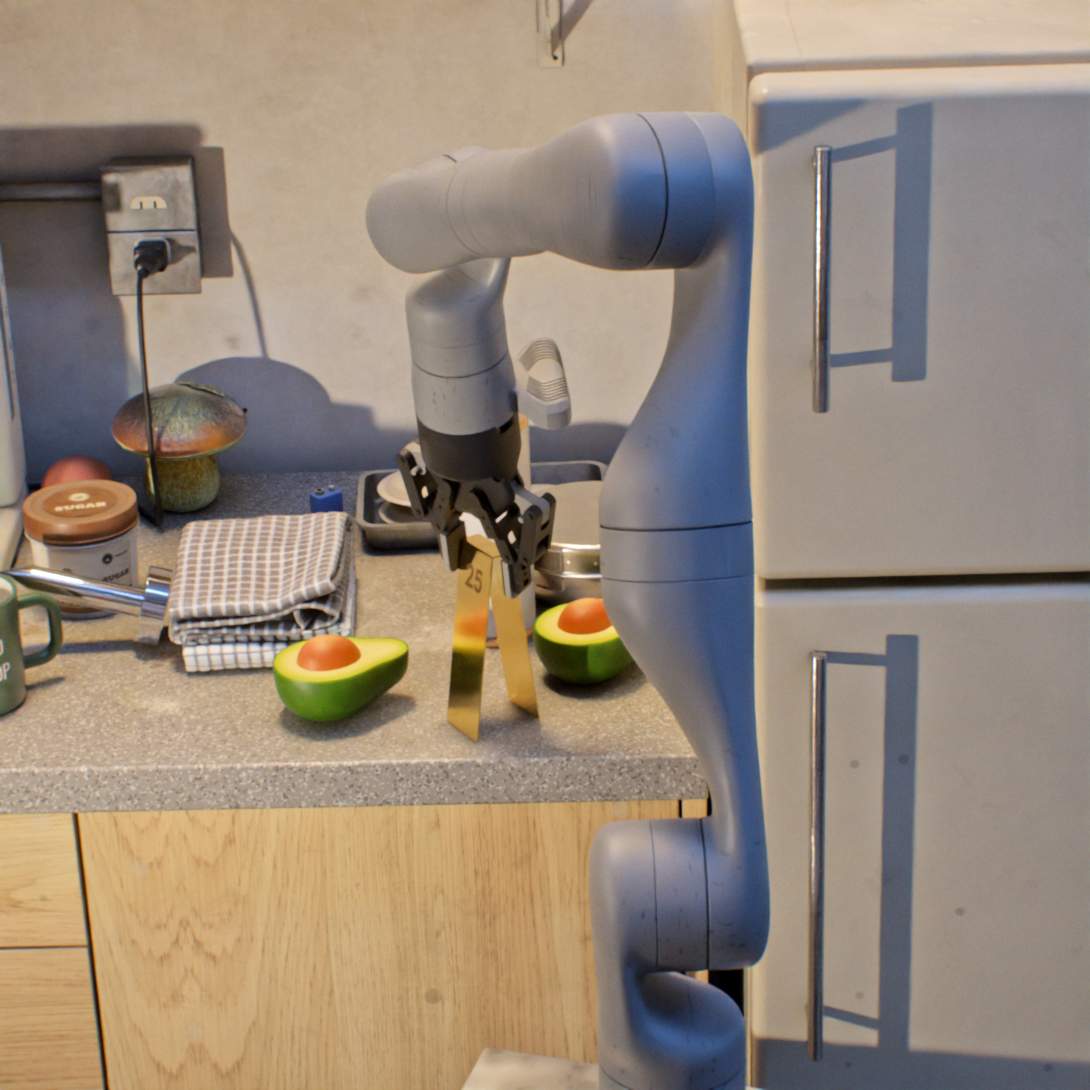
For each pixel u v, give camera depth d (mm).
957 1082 2163
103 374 2658
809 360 1922
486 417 1994
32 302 2630
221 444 2524
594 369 2648
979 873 2086
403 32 2518
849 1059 2156
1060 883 2089
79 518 2353
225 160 2570
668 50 2521
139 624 2293
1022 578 2006
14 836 2212
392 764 2135
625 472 1630
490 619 2295
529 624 2312
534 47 2522
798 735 2041
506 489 2040
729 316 1623
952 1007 2135
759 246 1891
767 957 2120
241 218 2592
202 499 2574
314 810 2198
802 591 2002
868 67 1903
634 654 1650
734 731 1635
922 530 1973
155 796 2149
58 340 2645
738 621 1634
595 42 2519
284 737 2175
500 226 1745
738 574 1630
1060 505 1963
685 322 1649
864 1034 2147
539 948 2247
